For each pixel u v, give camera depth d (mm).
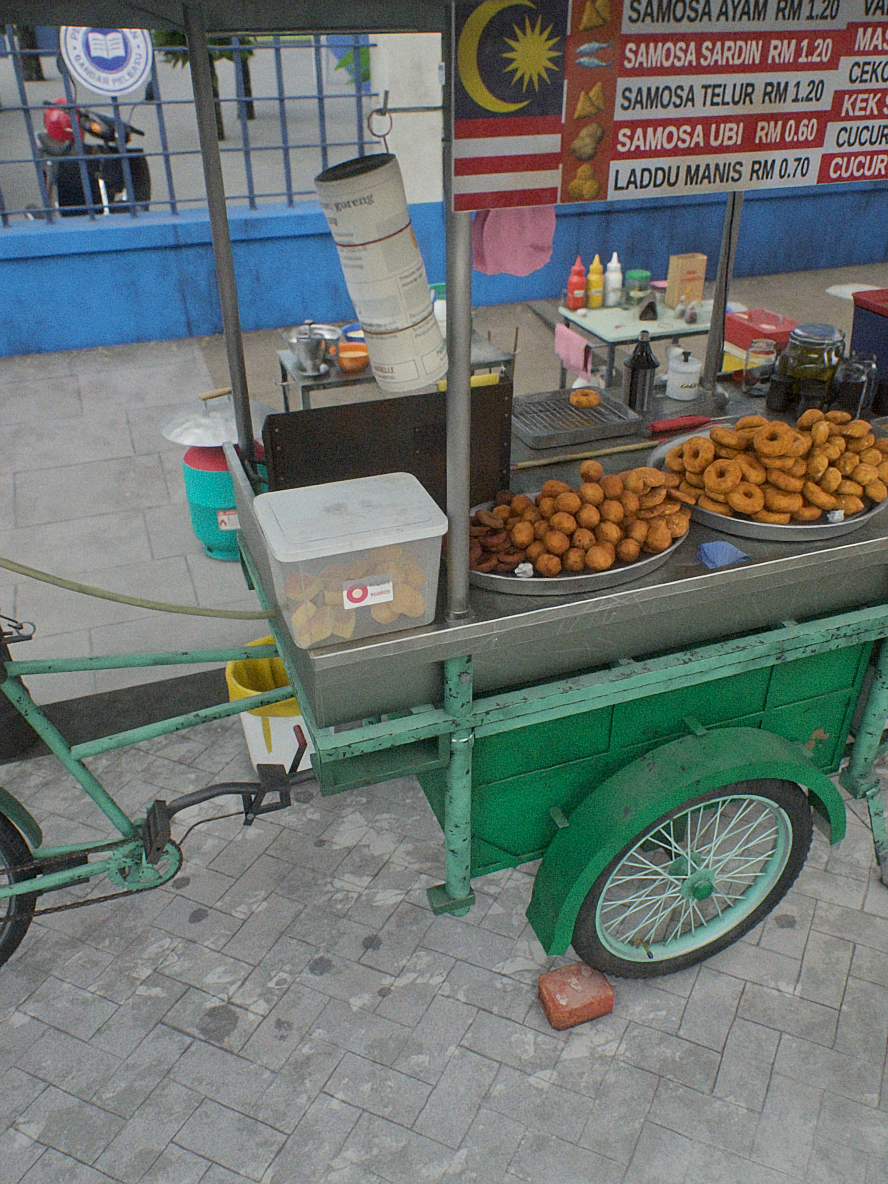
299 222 5079
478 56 1094
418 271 1163
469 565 1576
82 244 4775
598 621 1560
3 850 1879
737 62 1203
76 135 4699
